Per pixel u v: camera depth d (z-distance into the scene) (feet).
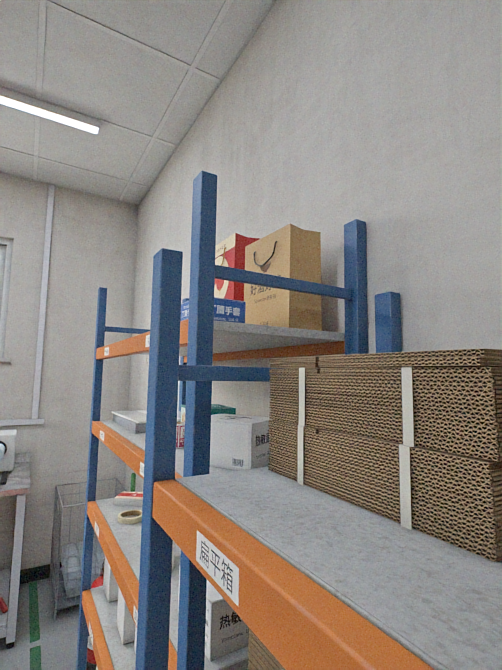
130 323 9.885
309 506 1.429
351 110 3.334
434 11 2.674
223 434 2.817
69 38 5.163
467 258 2.353
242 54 5.300
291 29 4.257
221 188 5.613
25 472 7.492
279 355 3.839
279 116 4.354
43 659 6.069
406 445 1.264
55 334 8.967
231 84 5.552
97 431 4.977
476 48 2.392
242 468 2.714
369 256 3.043
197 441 2.193
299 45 4.099
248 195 4.874
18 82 5.965
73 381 9.085
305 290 2.763
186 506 1.416
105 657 3.964
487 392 1.065
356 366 1.474
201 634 2.115
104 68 5.662
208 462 2.218
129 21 4.899
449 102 2.528
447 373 1.162
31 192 8.947
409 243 2.726
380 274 2.935
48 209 9.045
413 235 2.701
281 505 1.435
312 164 3.764
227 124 5.580
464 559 1.030
